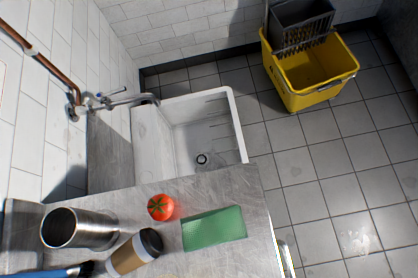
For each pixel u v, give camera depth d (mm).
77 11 1074
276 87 1591
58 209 497
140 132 1377
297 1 1311
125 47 1574
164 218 576
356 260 1324
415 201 1387
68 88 898
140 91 1705
